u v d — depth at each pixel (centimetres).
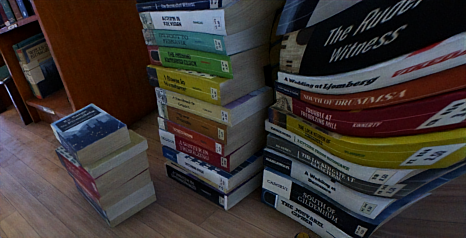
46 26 64.0
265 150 49.8
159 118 62.5
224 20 33.6
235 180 54.4
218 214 59.5
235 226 56.2
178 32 42.5
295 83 36.4
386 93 31.1
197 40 40.6
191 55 44.8
